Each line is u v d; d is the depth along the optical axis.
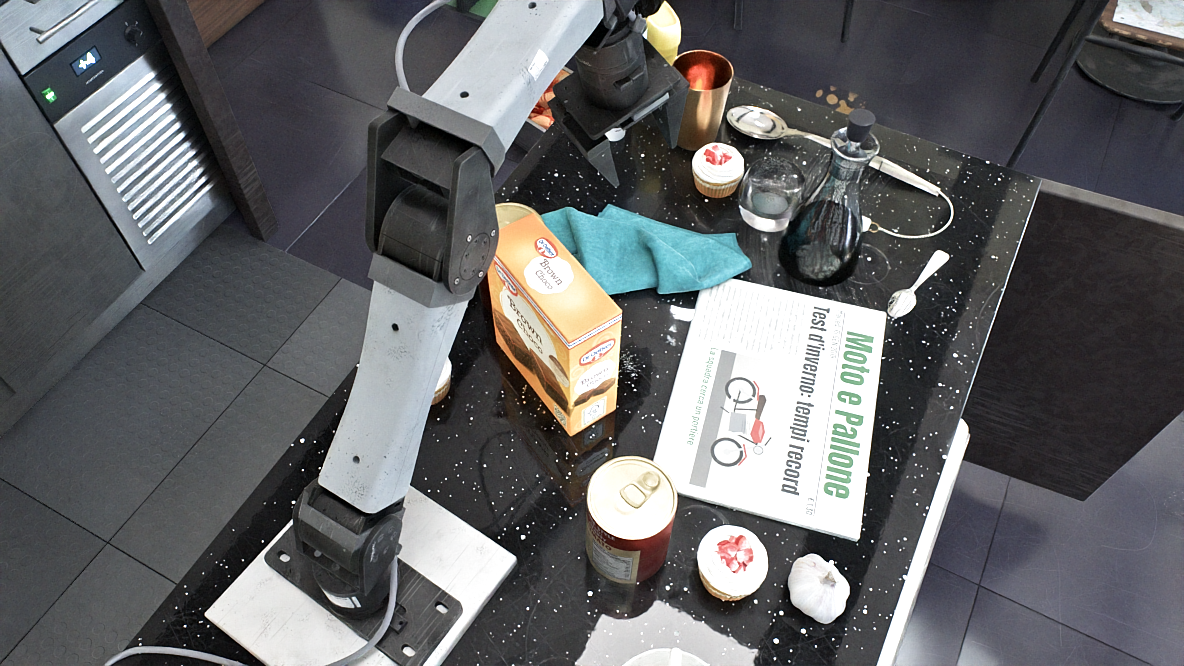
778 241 1.117
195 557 1.853
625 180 1.177
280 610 0.839
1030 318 1.504
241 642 0.822
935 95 2.670
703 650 0.833
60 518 1.901
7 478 1.954
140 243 2.056
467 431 0.963
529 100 0.650
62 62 1.704
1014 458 1.808
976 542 1.875
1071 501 1.928
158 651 0.826
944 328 1.042
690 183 1.174
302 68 2.734
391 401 0.707
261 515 0.908
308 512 0.737
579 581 0.870
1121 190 2.450
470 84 0.632
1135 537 1.883
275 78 2.707
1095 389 1.570
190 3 2.647
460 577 0.857
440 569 0.862
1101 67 2.707
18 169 1.710
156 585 1.819
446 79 0.636
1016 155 2.402
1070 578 1.832
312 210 2.403
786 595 0.862
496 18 0.656
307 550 0.790
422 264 0.652
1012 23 2.865
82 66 1.743
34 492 1.935
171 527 1.890
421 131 0.633
